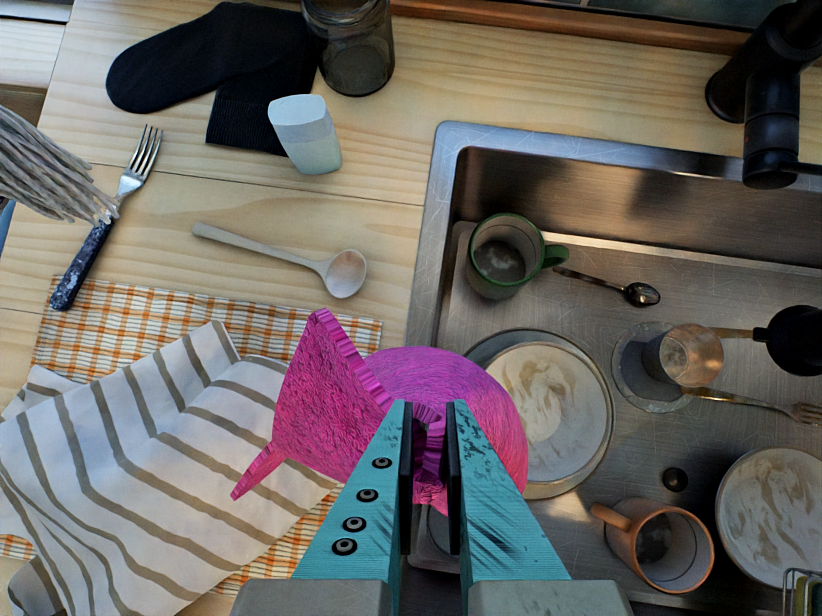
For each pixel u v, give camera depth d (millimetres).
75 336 498
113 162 531
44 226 521
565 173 550
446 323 698
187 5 558
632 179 541
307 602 73
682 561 603
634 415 676
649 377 686
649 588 641
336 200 520
